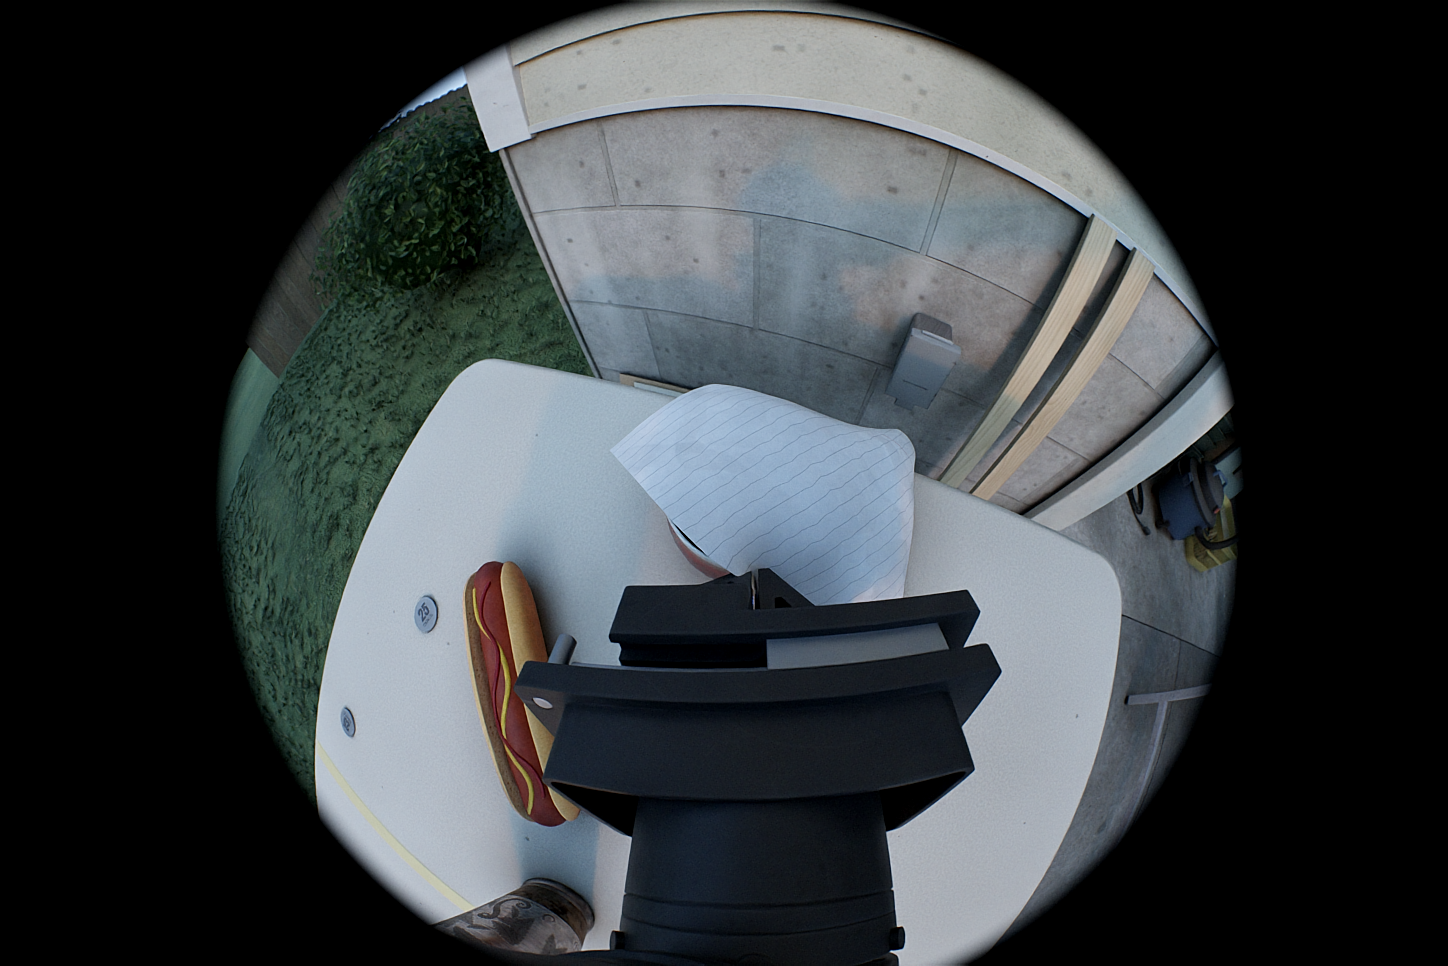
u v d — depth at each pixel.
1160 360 0.228
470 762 0.157
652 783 0.053
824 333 0.512
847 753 0.055
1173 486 0.790
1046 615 0.179
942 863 0.125
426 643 0.186
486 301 1.478
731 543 0.135
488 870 0.125
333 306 2.052
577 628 0.191
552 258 0.521
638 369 0.766
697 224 0.405
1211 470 0.563
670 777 0.054
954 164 0.216
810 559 0.146
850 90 0.183
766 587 0.127
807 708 0.064
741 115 0.247
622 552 0.207
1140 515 0.930
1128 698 0.662
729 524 0.140
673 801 0.055
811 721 0.062
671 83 0.214
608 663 0.184
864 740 0.056
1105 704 0.147
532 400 0.253
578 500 0.220
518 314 1.390
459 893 0.110
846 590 0.154
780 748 0.057
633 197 0.383
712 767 0.055
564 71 0.191
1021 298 0.311
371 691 0.169
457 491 0.227
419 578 0.203
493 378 0.267
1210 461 0.632
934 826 0.138
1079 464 0.471
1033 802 0.131
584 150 0.315
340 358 1.531
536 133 0.285
